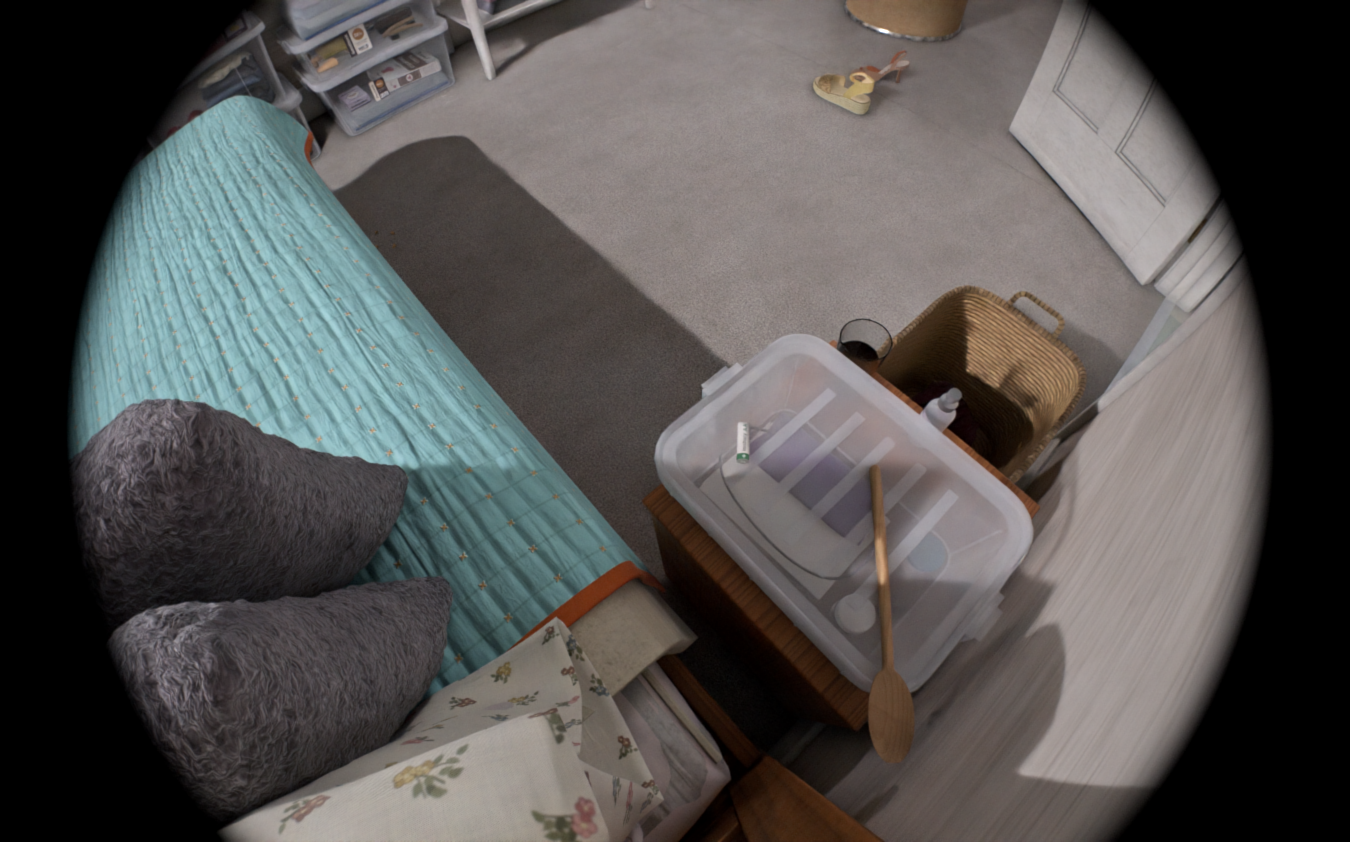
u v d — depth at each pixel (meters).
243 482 0.266
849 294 1.461
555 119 1.913
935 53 2.085
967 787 0.352
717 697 1.014
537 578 0.563
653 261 1.547
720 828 0.504
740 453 0.585
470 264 1.577
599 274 1.533
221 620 0.207
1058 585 0.514
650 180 1.718
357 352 0.711
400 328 0.757
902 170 1.705
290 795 0.210
